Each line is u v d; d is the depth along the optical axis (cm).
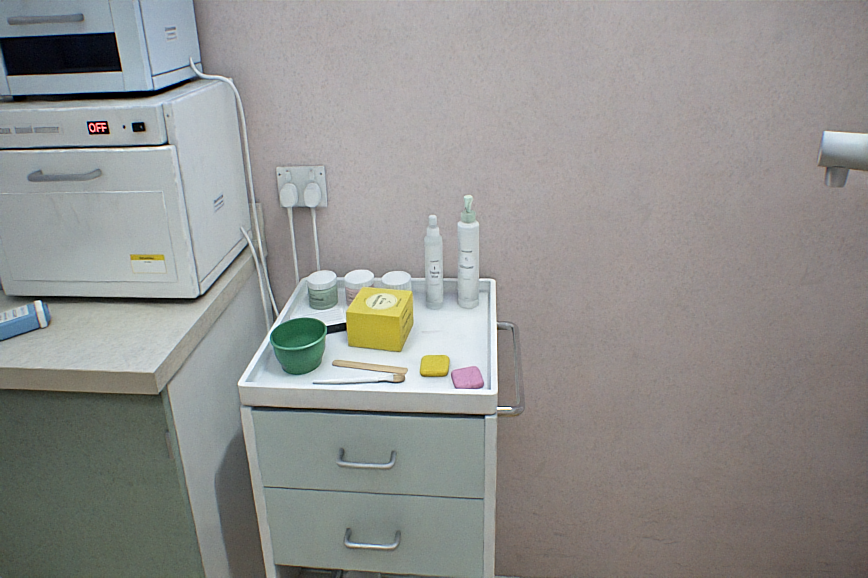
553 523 156.4
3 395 99.0
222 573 117.1
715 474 145.8
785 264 126.3
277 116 128.3
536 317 137.1
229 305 119.9
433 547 107.6
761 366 134.8
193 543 105.7
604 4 113.6
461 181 128.5
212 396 112.6
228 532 119.9
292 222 136.2
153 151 100.5
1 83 106.4
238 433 124.7
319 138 128.9
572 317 136.1
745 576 155.2
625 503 151.7
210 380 111.8
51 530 108.5
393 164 128.9
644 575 158.8
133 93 111.0
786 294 128.5
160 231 105.2
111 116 99.5
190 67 118.3
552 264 132.4
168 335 101.0
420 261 135.8
